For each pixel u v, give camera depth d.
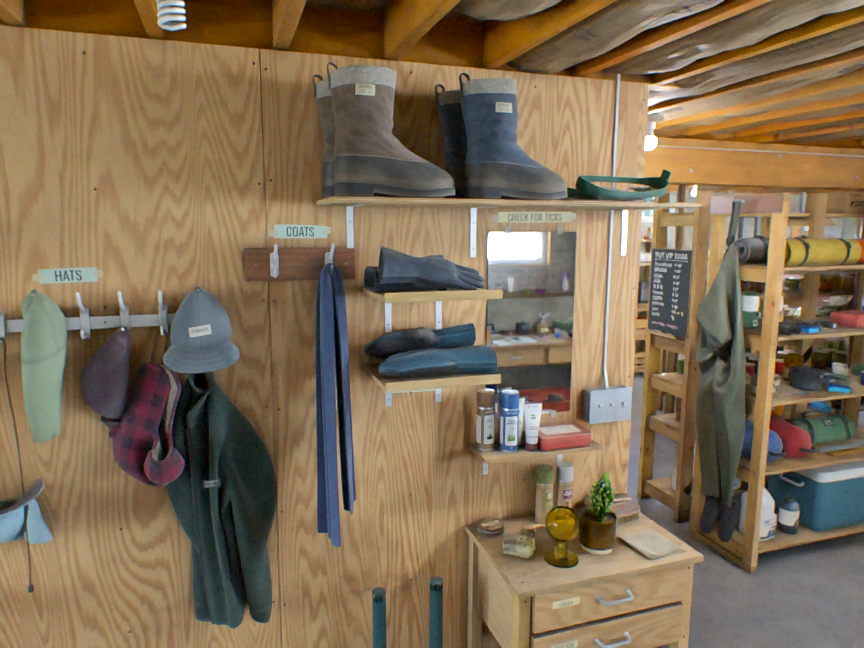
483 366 1.711
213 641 1.826
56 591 1.668
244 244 1.691
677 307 3.737
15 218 1.513
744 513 3.421
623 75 2.010
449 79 1.804
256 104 1.649
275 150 1.681
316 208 1.738
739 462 3.346
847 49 1.602
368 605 1.969
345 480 1.696
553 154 1.944
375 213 1.793
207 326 1.572
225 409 1.662
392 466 1.926
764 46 1.627
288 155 1.693
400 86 1.762
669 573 1.833
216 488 1.649
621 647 1.816
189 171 1.621
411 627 2.031
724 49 1.627
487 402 1.911
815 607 2.999
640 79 2.032
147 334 1.646
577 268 2.032
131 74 1.546
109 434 1.645
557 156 1.950
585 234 2.023
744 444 3.389
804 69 1.858
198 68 1.592
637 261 2.102
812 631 2.821
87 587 1.691
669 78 1.974
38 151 1.508
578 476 2.154
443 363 1.677
